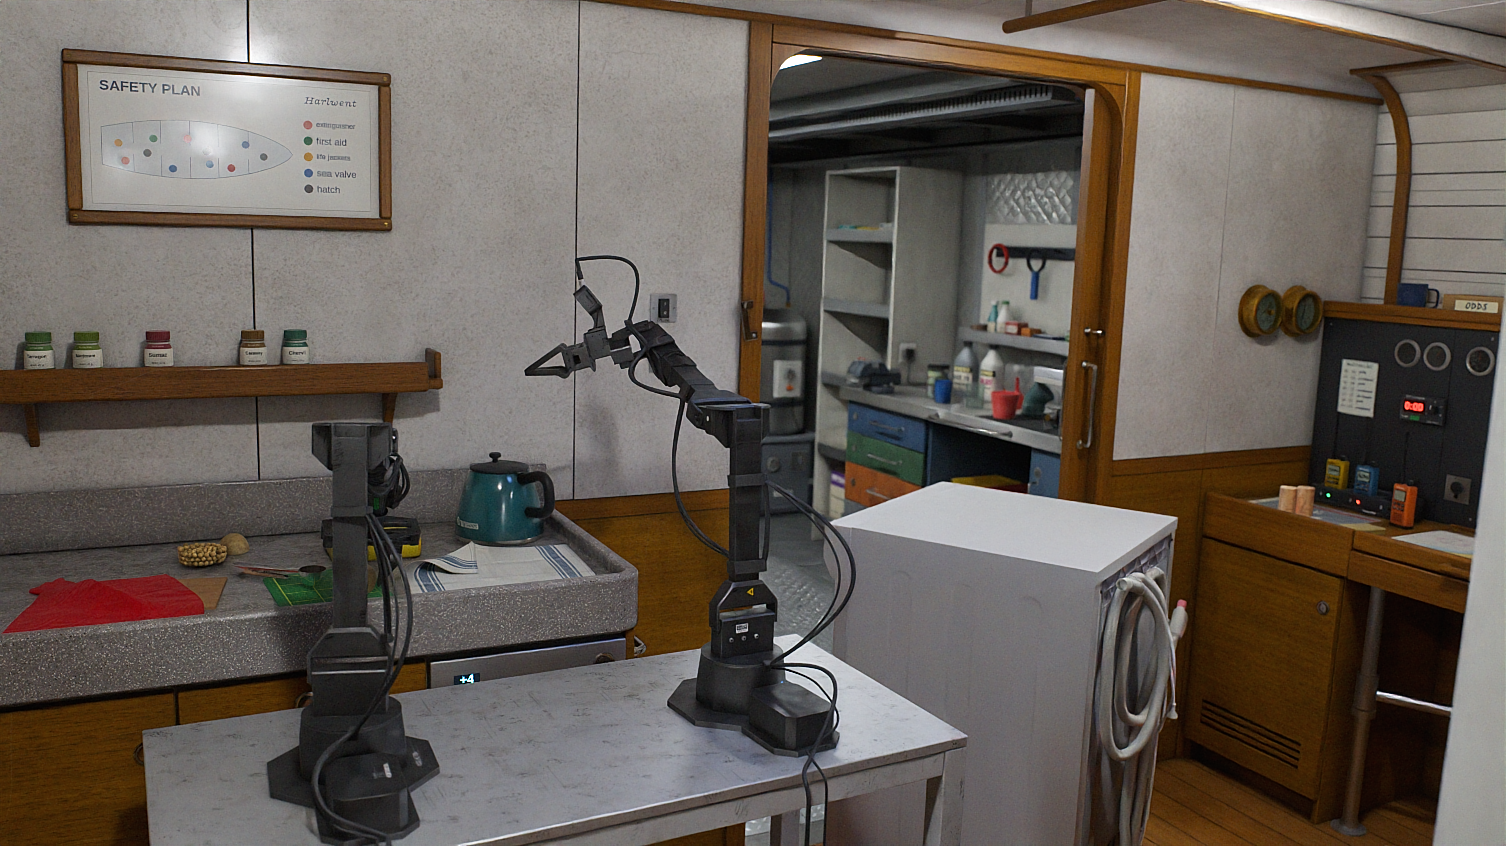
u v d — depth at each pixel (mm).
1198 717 3474
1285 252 3434
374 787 1337
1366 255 3596
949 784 1664
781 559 5651
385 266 2300
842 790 1575
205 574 1996
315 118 2194
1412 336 3293
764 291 6810
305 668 1761
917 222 5272
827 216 5769
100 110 2033
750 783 1500
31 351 1981
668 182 2539
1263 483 3538
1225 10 2595
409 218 2307
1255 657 3281
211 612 1802
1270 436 3521
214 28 2102
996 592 2494
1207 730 3445
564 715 1693
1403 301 3356
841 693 1811
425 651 1841
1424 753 3325
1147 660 2787
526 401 2469
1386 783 3261
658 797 1453
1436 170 3374
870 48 2701
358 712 1466
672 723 1678
